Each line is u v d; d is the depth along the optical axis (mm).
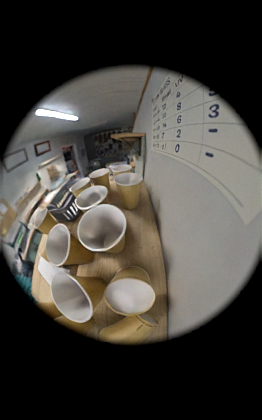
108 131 2629
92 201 278
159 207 285
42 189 1041
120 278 76
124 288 66
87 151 3295
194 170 89
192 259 82
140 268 183
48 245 88
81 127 1309
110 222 226
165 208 229
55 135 745
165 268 179
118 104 569
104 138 2892
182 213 138
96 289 76
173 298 67
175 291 79
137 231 284
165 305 63
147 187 485
